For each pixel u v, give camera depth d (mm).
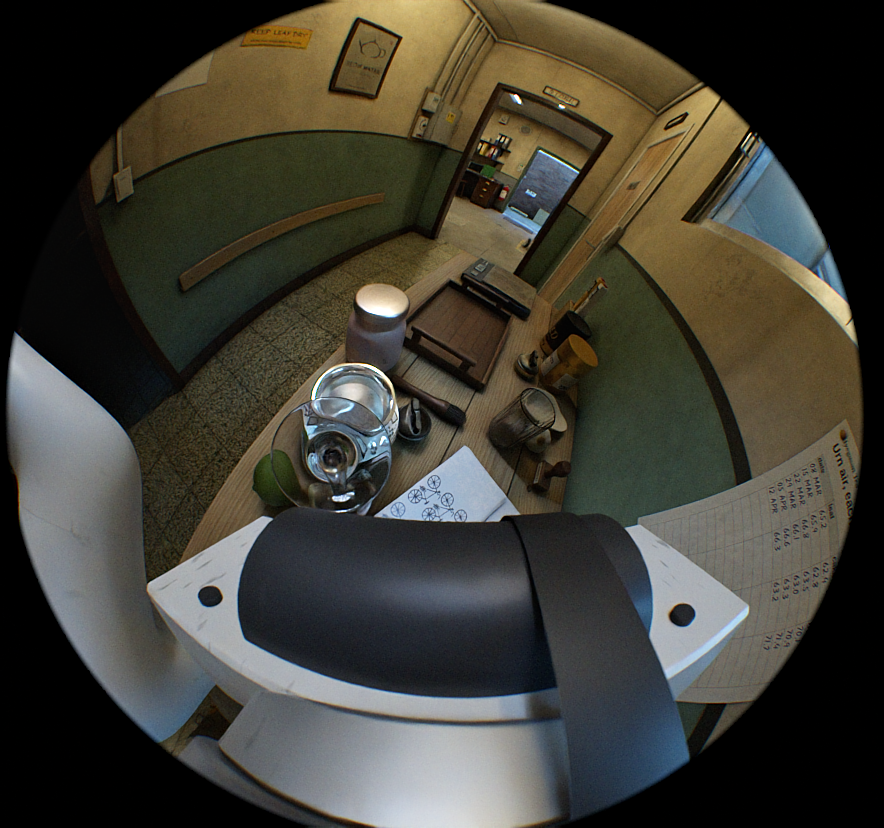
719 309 174
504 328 543
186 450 807
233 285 926
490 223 3584
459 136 1303
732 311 147
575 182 1282
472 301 555
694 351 223
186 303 689
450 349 389
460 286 545
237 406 1007
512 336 552
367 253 1903
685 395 225
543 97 656
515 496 367
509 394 460
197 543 188
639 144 597
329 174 914
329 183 978
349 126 669
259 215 761
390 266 1891
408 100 691
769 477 67
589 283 802
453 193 1906
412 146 1196
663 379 281
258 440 281
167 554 551
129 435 645
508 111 2189
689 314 246
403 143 1101
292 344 1265
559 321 508
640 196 522
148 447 697
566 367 442
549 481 374
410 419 334
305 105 362
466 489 332
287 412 312
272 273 1152
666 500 195
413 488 308
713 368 180
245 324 1191
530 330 594
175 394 874
